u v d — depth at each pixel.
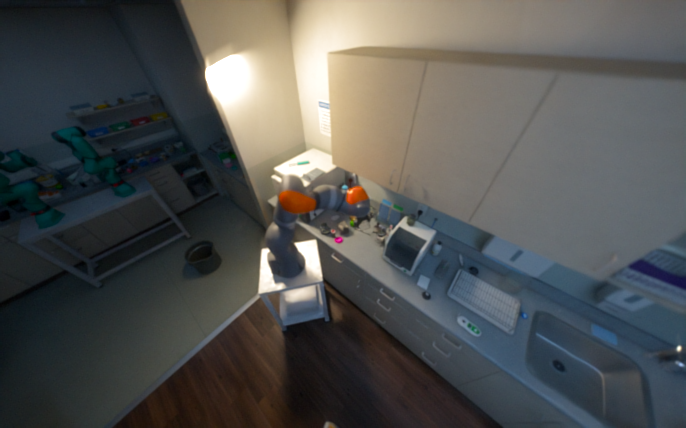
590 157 0.669
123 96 2.649
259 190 2.012
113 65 2.480
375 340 1.969
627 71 0.589
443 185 1.058
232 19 1.280
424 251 1.395
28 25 1.992
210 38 1.242
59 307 2.296
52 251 2.383
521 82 0.681
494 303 1.318
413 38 1.084
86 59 2.320
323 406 1.648
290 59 1.668
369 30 1.203
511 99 0.719
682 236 0.708
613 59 0.721
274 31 1.488
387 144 1.147
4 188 1.748
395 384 1.731
